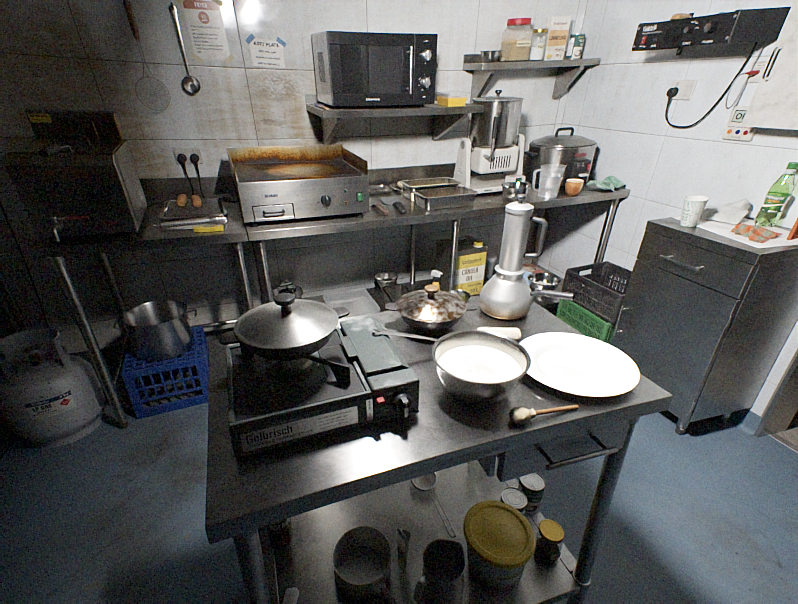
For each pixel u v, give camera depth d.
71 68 1.999
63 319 2.430
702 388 1.936
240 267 1.969
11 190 2.120
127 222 1.743
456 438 0.833
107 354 2.585
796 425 2.207
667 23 1.930
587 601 1.483
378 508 1.469
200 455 1.993
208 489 0.741
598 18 2.550
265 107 2.279
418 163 2.677
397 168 2.621
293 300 0.802
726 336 1.808
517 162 2.520
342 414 0.813
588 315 2.444
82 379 2.024
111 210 1.710
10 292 2.301
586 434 0.970
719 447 2.066
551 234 3.126
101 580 1.553
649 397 0.947
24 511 1.790
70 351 2.516
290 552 1.349
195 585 1.523
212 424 0.870
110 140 1.925
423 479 1.568
